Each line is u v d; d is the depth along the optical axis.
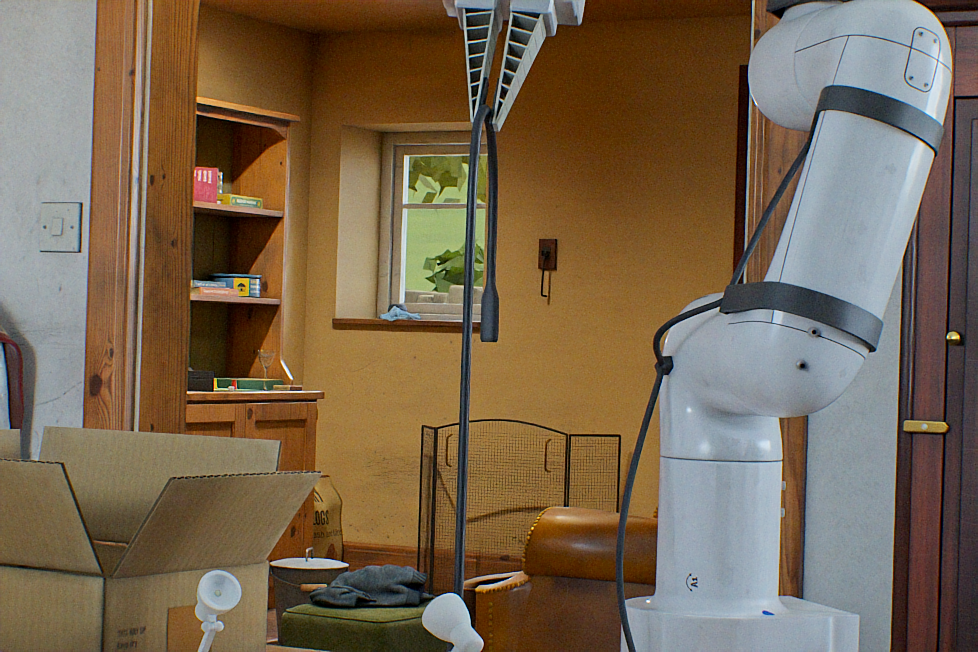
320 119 8.926
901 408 2.985
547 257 8.424
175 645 1.572
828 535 3.259
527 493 8.463
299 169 8.874
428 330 8.677
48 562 1.536
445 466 8.630
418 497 8.682
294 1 8.094
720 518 1.426
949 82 1.383
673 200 8.210
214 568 1.607
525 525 8.465
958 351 2.959
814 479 3.271
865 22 1.371
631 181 8.290
